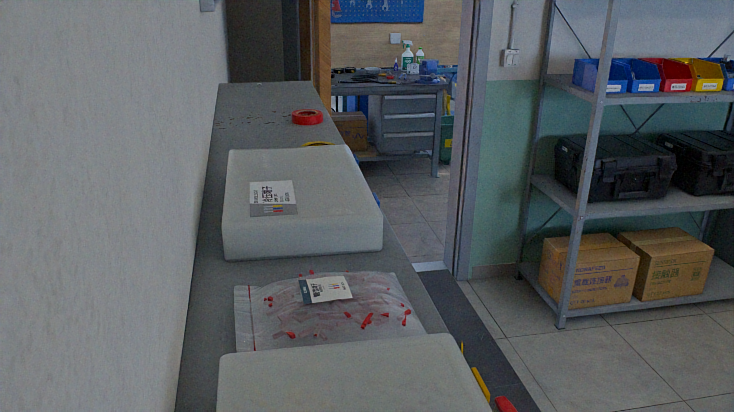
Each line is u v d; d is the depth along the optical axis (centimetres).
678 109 340.6
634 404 260.5
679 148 310.3
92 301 25.2
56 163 21.7
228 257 67.2
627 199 300.0
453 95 778.1
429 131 503.0
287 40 282.4
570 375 278.6
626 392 267.7
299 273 64.1
